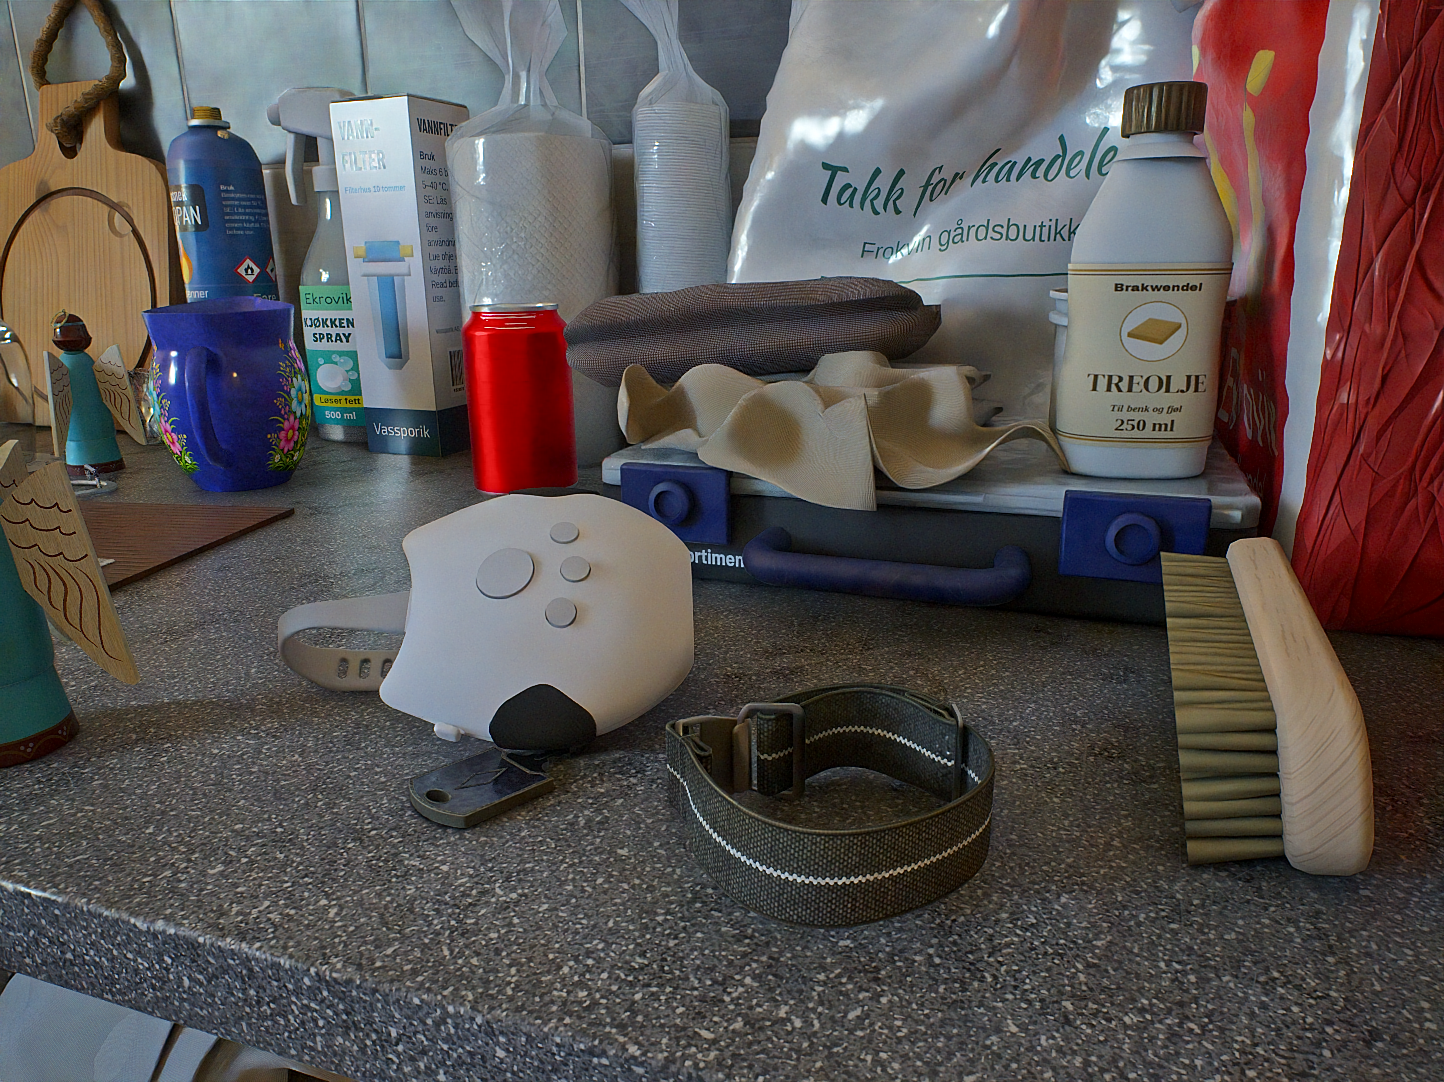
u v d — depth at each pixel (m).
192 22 0.864
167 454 0.810
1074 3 0.535
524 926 0.230
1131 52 0.523
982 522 0.418
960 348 0.594
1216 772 0.247
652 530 0.331
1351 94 0.356
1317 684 0.234
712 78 0.731
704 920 0.232
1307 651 0.251
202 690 0.360
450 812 0.270
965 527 0.421
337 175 0.745
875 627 0.412
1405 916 0.229
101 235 0.898
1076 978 0.211
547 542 0.316
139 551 0.524
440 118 0.740
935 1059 0.191
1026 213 0.560
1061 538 0.397
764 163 0.603
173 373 0.633
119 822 0.275
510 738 0.298
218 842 0.265
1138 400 0.405
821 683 0.359
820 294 0.476
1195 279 0.389
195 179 0.796
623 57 0.748
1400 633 0.394
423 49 0.800
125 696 0.356
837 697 0.287
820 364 0.482
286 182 0.876
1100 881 0.244
